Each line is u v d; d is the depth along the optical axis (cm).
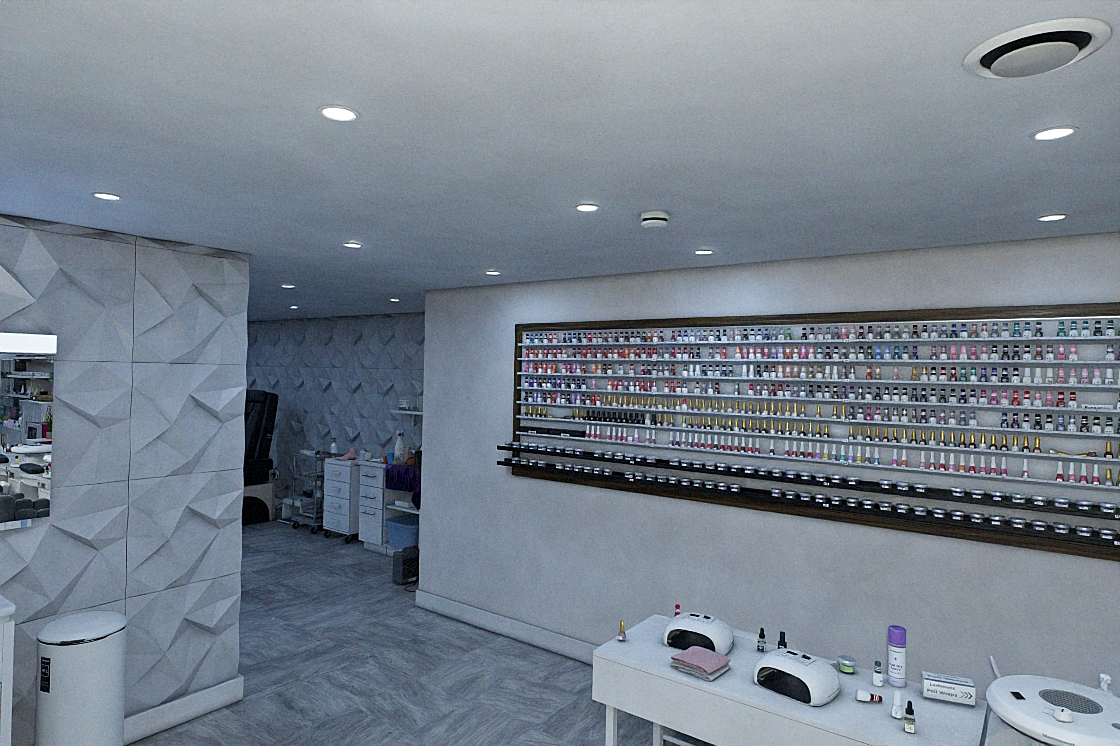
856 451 307.0
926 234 264.6
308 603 483.3
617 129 158.2
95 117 157.6
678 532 360.6
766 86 133.2
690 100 140.7
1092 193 203.0
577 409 401.4
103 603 292.8
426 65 127.1
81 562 286.0
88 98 146.3
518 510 428.2
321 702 340.5
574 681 369.6
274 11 109.0
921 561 290.9
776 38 114.2
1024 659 268.3
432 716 329.0
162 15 110.9
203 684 328.0
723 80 130.9
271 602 483.8
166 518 312.6
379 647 409.4
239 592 341.6
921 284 293.4
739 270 343.4
